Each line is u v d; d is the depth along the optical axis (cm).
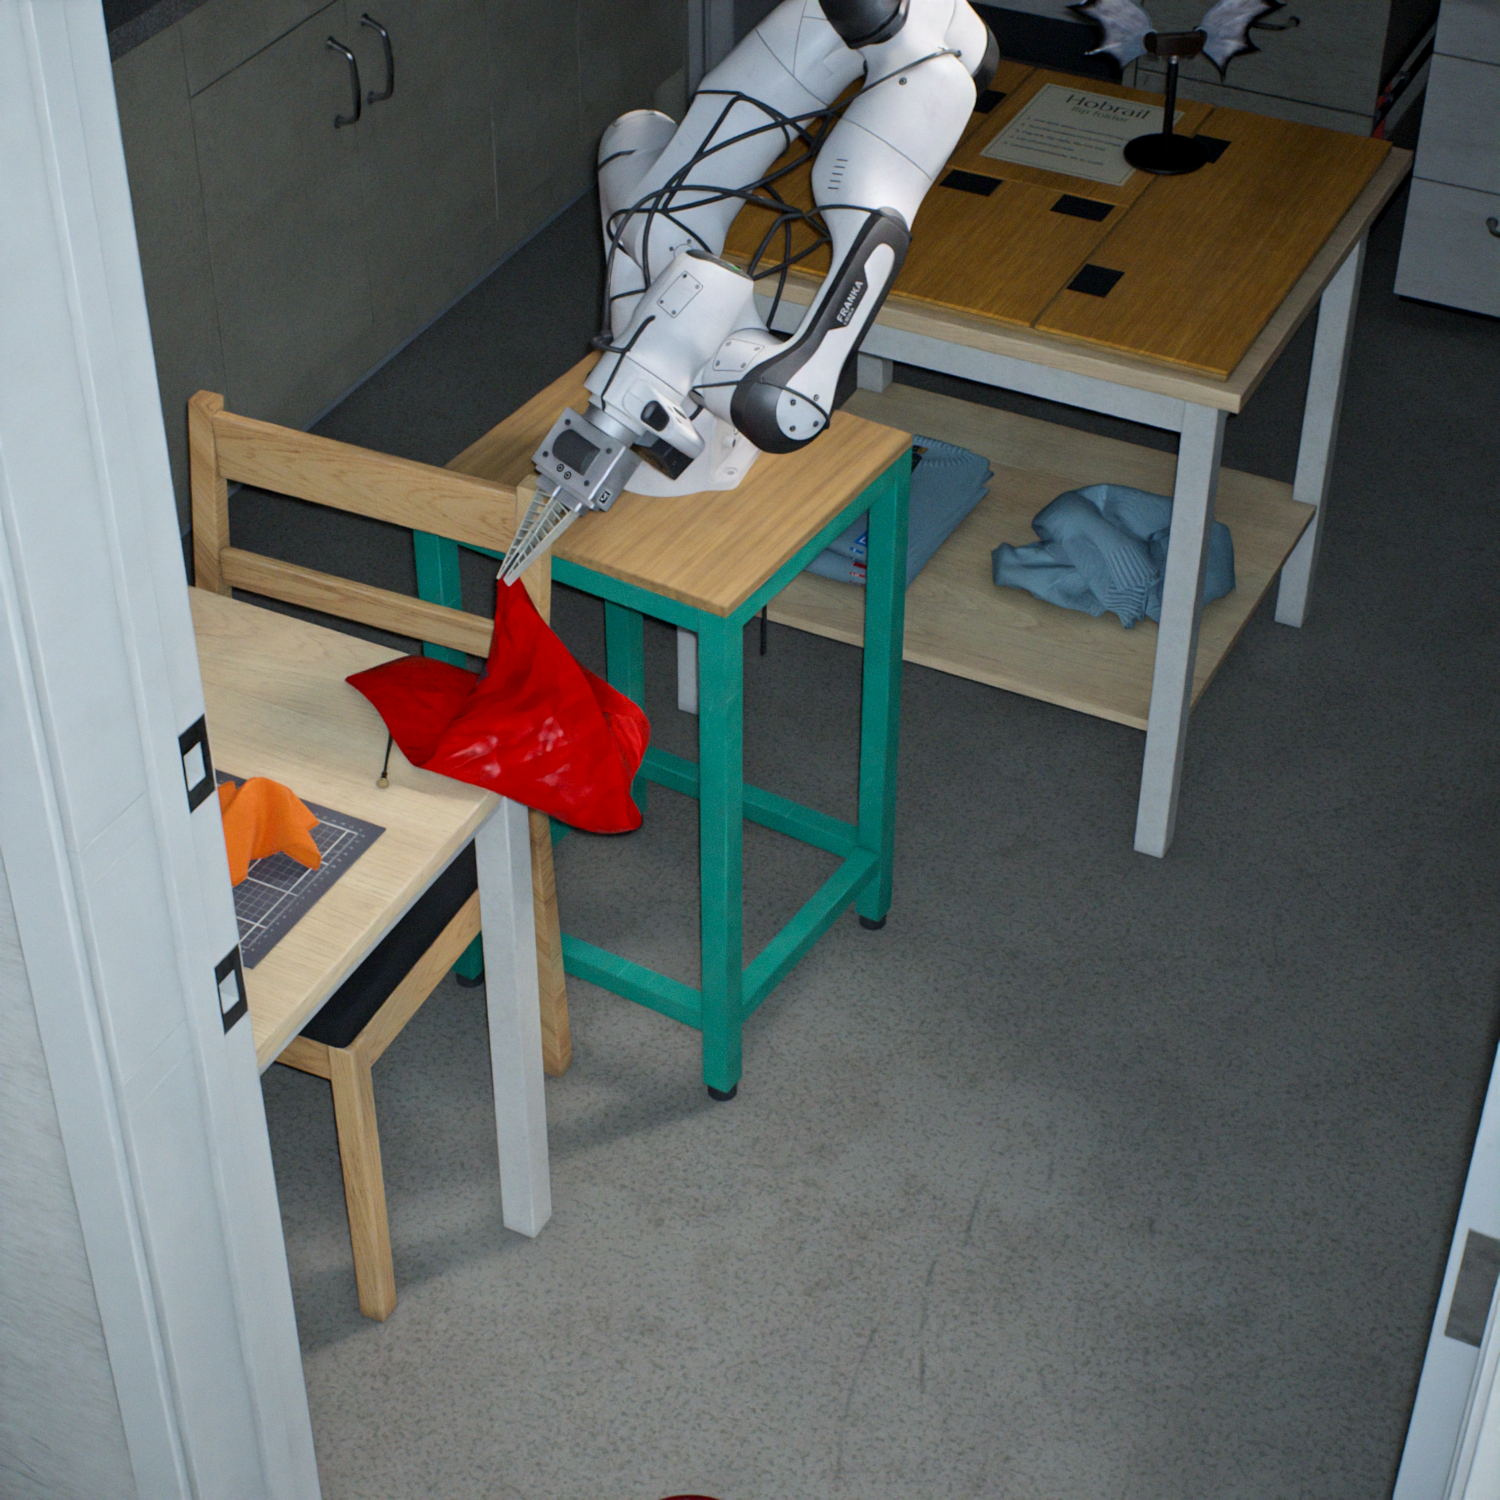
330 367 467.2
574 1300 322.3
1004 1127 343.3
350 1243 328.9
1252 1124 343.7
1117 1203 333.7
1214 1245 328.7
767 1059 352.4
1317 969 365.1
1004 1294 322.9
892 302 348.4
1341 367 395.1
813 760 398.5
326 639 295.8
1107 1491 301.8
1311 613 426.0
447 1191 335.2
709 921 328.9
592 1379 313.5
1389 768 397.1
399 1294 323.0
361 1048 294.7
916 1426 308.5
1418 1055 352.9
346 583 317.1
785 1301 322.1
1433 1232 330.2
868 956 367.0
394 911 265.0
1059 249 355.6
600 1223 331.3
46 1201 220.9
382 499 309.2
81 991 199.9
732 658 305.2
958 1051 353.4
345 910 262.8
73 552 182.3
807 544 312.1
